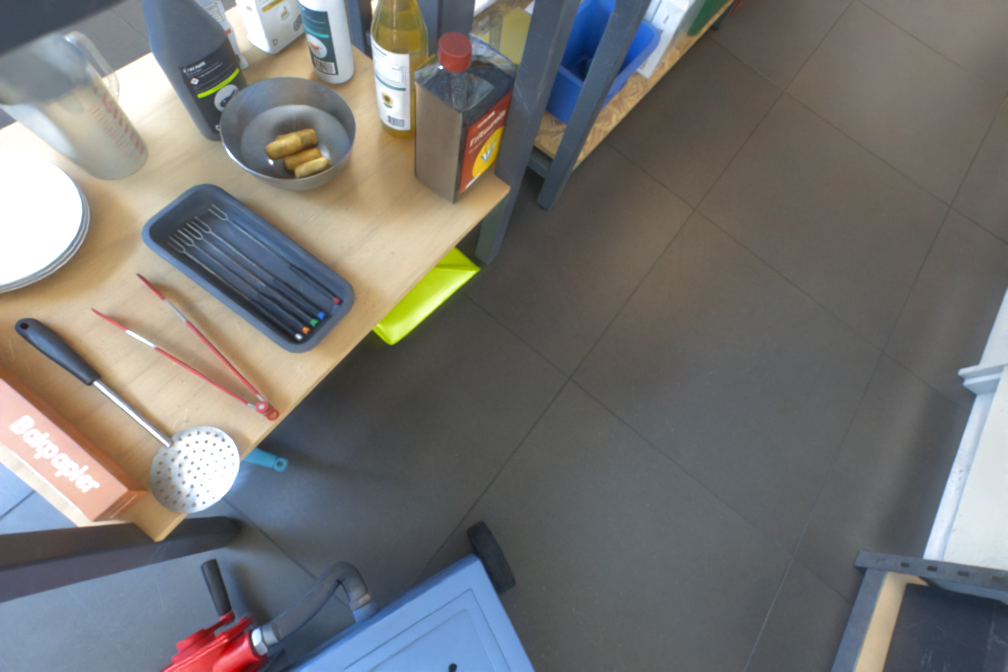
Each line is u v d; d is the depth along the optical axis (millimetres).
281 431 917
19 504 811
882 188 1435
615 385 1073
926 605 909
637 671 893
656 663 903
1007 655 780
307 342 654
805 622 978
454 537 912
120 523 552
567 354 1076
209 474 603
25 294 638
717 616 951
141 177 719
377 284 731
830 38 1625
